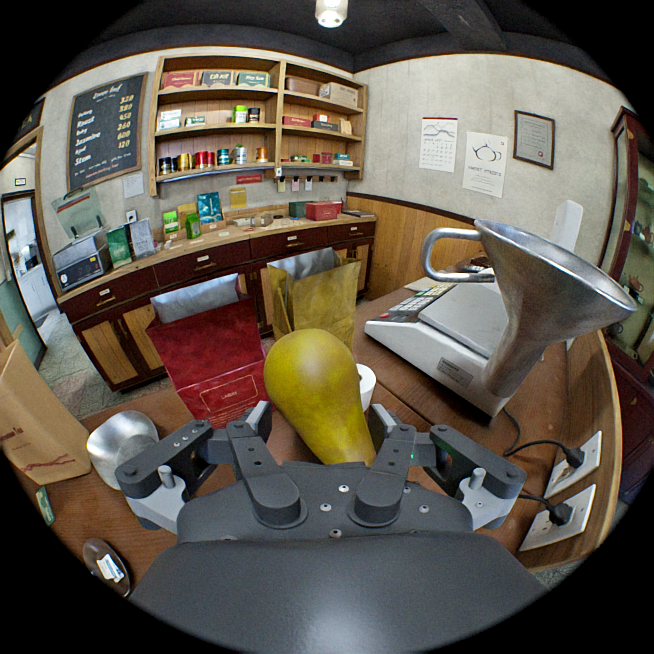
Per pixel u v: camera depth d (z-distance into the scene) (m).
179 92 0.692
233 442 0.067
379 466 0.059
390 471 0.056
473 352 0.330
